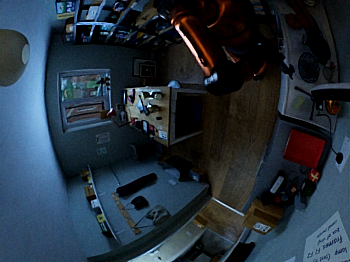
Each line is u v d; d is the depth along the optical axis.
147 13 0.887
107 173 1.999
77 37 1.092
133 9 0.978
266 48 0.310
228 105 1.475
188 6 0.231
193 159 2.140
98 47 1.482
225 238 1.853
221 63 0.263
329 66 0.164
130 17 1.175
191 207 1.723
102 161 2.146
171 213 1.376
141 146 2.831
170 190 1.810
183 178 2.125
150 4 0.787
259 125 1.225
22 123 0.349
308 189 0.310
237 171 1.535
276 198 0.504
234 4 0.249
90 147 1.899
